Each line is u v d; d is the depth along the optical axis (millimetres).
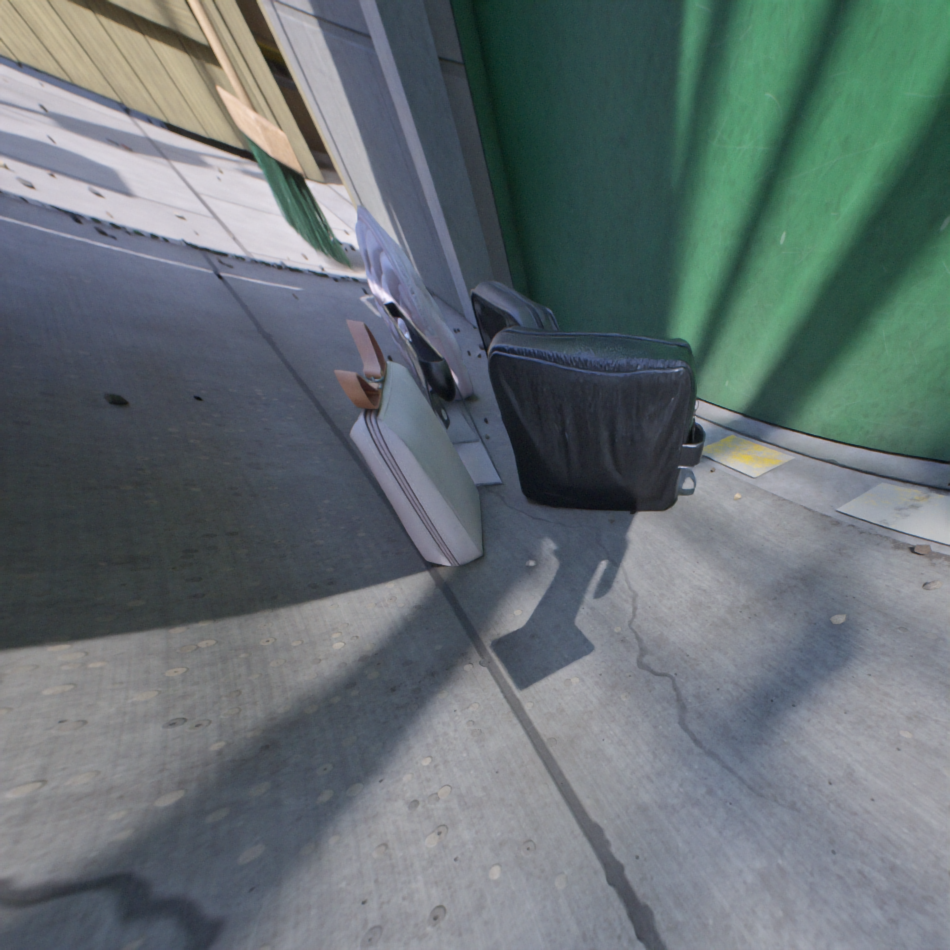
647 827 201
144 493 416
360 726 246
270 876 193
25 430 461
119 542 364
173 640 295
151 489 422
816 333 525
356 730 244
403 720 249
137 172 1302
